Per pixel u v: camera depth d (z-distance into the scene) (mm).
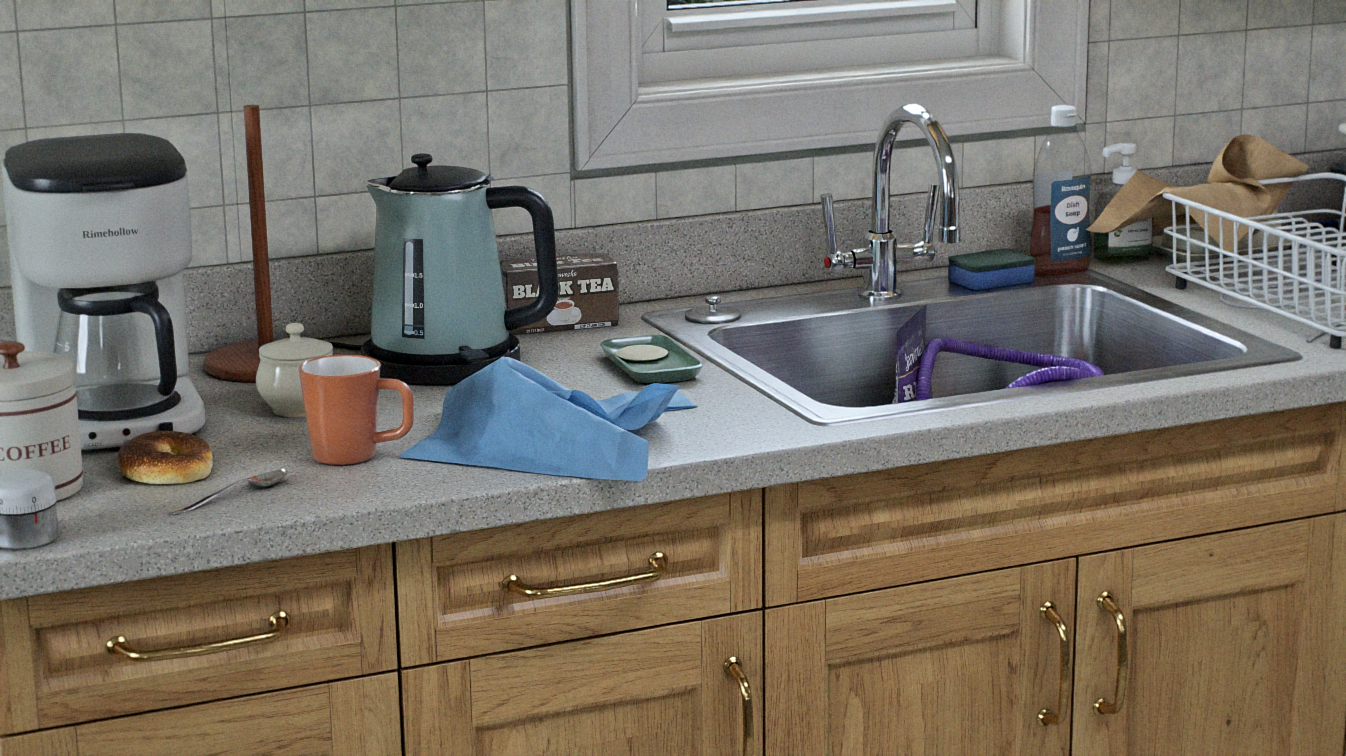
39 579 2237
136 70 2780
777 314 3008
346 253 2923
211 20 2797
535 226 2760
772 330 2987
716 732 2597
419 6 2887
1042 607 2714
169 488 2411
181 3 2779
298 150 2876
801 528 2579
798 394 2681
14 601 2268
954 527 2654
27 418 2336
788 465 2508
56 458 2364
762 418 2606
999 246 3261
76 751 2329
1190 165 3356
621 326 2973
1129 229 3227
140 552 2267
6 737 2300
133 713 2349
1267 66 3366
